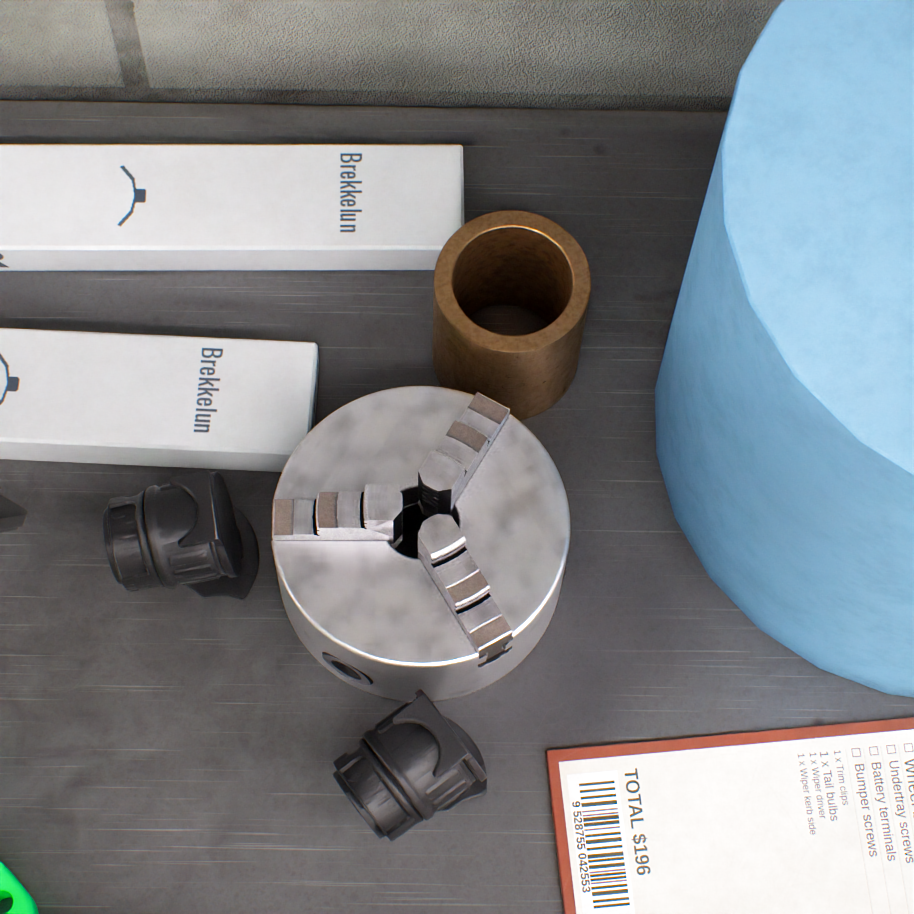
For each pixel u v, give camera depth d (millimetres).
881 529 783
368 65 1011
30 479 967
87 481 967
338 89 1032
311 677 938
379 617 887
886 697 939
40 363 960
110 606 947
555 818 914
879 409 738
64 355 962
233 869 908
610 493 970
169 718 930
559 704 935
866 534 795
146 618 945
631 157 1030
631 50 997
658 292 1006
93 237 983
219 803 917
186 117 1033
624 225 1018
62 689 934
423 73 1018
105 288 1001
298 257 992
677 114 1039
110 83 1028
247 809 917
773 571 886
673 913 901
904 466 731
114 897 903
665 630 948
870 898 904
